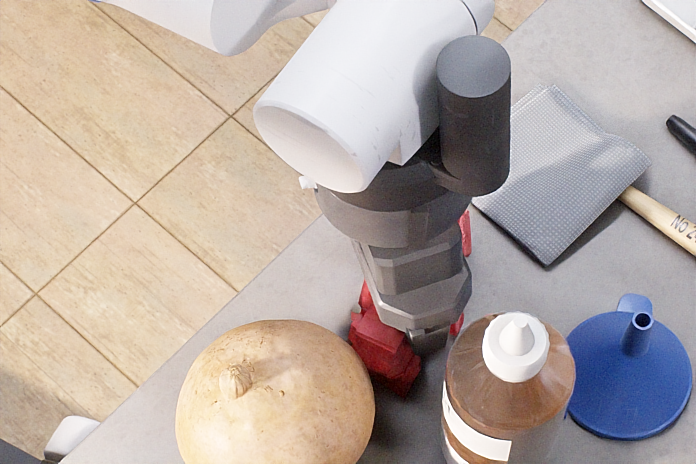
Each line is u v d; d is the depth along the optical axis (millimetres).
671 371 1042
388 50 794
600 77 1165
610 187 1103
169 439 1062
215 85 2211
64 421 1858
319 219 1125
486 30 2235
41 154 2175
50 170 2164
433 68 808
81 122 2193
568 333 1085
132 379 2039
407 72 797
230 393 969
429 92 813
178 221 2128
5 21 2263
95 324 2071
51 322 2074
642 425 1044
